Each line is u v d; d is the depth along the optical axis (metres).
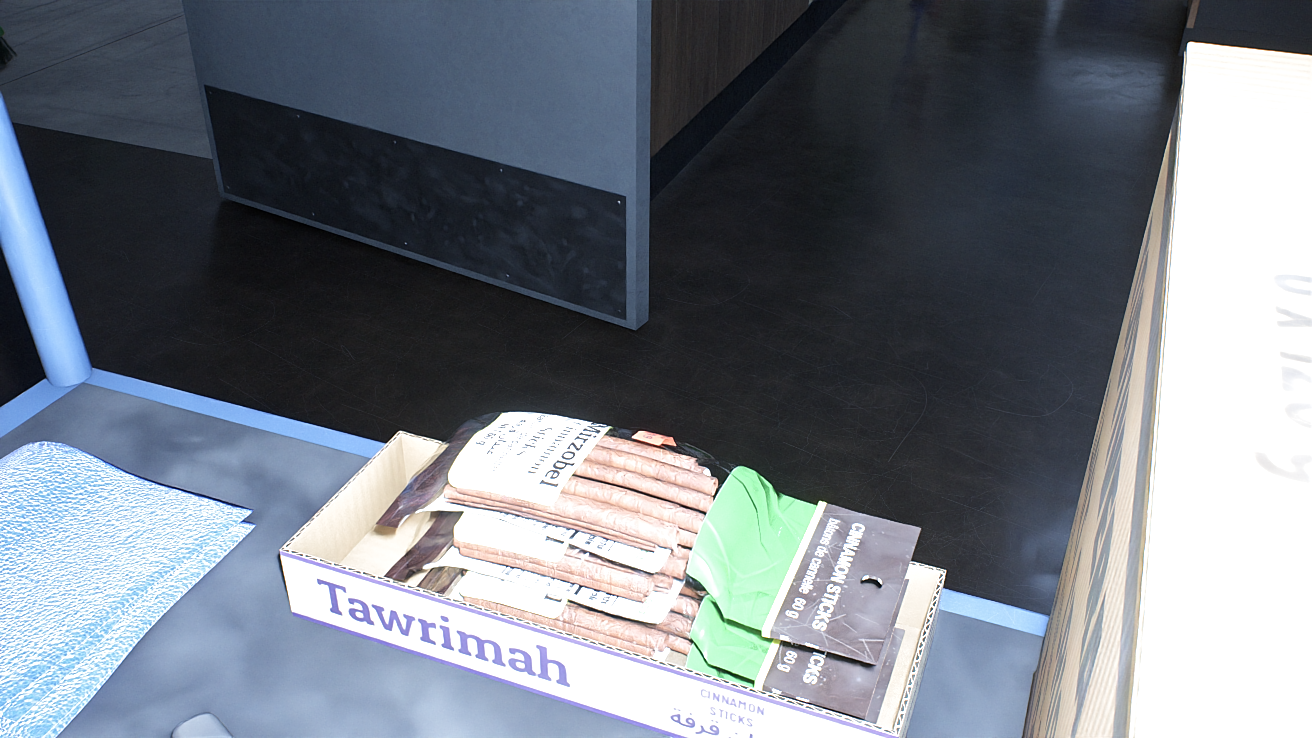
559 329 2.227
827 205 2.704
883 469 1.872
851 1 4.127
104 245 2.502
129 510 0.623
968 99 3.303
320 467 0.665
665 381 2.080
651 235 2.566
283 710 0.518
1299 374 0.219
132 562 0.586
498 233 2.280
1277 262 0.257
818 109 3.226
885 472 1.865
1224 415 0.208
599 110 2.026
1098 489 0.333
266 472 0.661
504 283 2.334
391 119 2.297
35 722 0.507
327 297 2.322
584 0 1.944
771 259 2.476
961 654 0.550
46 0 4.045
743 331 2.227
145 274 2.396
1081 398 2.047
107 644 0.546
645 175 2.074
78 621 0.552
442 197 2.317
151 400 0.720
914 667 0.489
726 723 0.491
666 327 2.237
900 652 0.545
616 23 1.931
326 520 0.573
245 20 2.389
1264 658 0.159
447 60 2.156
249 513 0.624
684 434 1.947
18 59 3.518
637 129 2.007
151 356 2.134
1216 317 0.237
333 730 0.509
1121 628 0.203
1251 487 0.191
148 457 0.671
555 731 0.510
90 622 0.551
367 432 1.943
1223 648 0.161
